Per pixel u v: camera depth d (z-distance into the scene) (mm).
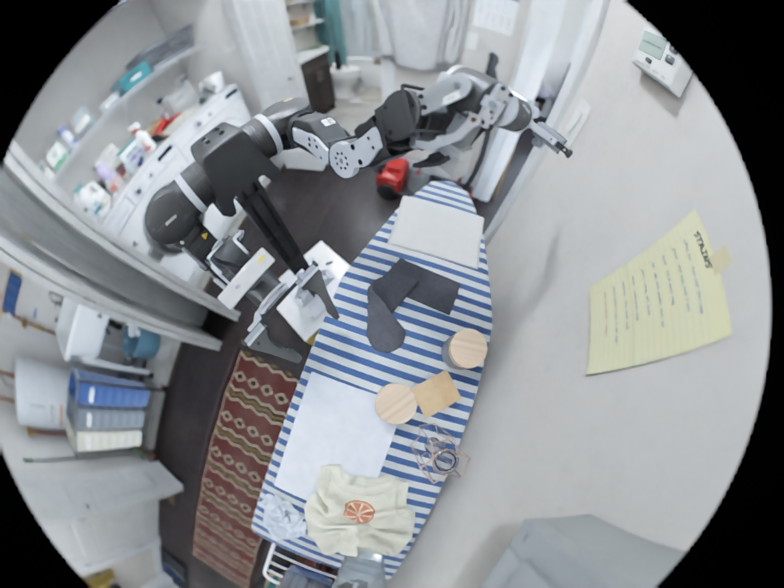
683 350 77
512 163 1875
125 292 813
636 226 157
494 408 442
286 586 252
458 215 602
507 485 270
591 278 249
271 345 352
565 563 51
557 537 79
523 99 169
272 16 531
